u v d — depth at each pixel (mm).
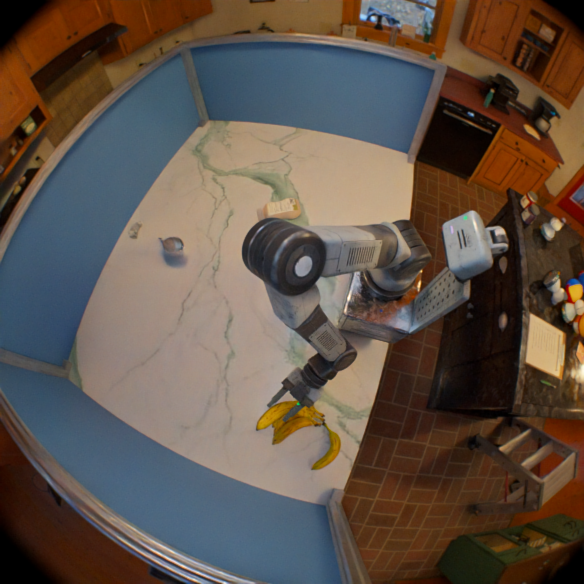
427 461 1466
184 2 1196
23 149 786
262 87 1151
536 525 887
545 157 1480
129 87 746
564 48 571
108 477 409
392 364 1728
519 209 1079
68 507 1169
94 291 1038
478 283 1418
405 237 599
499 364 992
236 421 857
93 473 383
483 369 1119
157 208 1189
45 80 608
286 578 287
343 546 409
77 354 928
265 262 367
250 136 1357
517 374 796
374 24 1547
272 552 379
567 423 1389
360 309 745
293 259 368
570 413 686
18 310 600
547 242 1009
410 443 1526
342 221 1132
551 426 1417
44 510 1064
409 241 596
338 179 1220
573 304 785
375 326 752
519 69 1102
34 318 692
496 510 986
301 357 937
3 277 506
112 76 1368
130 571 985
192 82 1125
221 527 430
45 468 255
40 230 649
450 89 1573
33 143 986
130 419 842
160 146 1183
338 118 1236
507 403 824
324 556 396
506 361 943
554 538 592
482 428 1514
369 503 1378
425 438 1531
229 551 340
